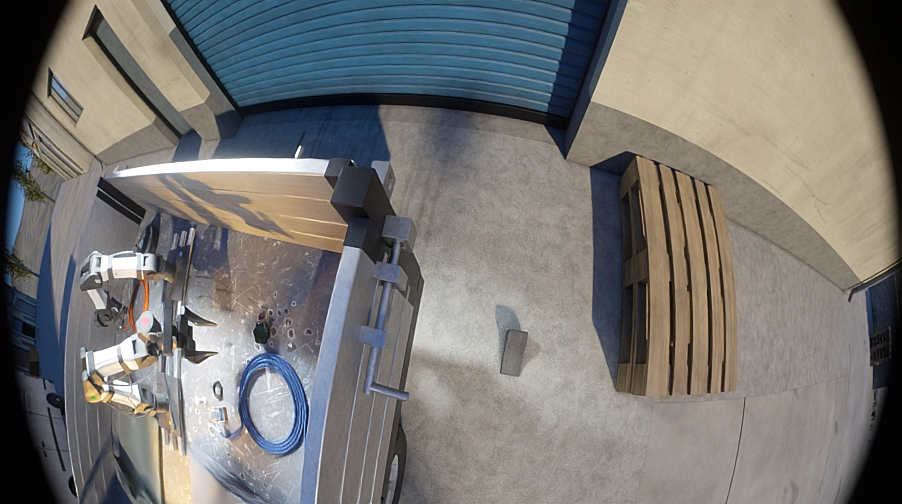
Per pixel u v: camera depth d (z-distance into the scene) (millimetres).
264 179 389
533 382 1333
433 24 1255
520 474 1199
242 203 508
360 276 328
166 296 667
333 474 283
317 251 715
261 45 1366
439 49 1408
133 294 710
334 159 358
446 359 1390
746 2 345
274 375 624
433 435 1283
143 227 827
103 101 1042
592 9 947
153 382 607
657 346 1062
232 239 748
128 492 383
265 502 512
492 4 1087
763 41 410
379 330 346
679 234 1209
